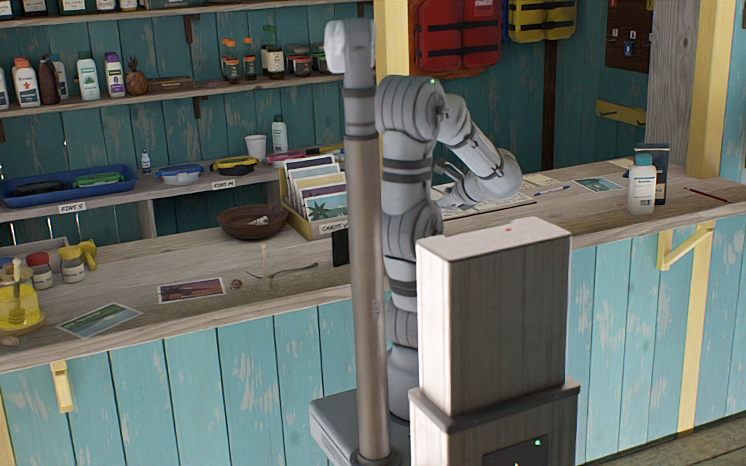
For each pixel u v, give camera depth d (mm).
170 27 3283
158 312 1798
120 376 1986
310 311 2143
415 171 1364
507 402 1295
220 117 3465
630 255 2537
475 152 1540
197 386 2075
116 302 1857
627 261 2533
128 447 2047
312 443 2262
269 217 2302
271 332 2113
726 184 2498
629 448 2777
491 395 1283
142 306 1831
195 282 1945
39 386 1913
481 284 1214
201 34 3337
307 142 3653
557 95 4042
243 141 3535
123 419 2020
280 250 2125
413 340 1485
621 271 2535
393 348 1527
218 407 2115
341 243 1991
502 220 2273
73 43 3158
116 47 3223
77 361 1933
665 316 2668
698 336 2755
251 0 3302
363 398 1358
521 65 3977
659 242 2550
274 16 3439
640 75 3491
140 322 1754
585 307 2518
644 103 3498
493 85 3947
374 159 1230
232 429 2149
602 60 3695
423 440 1326
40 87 2972
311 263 2031
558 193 2483
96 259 2119
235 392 2121
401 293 1450
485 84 3929
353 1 3302
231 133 3504
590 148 3876
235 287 1888
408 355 1502
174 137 3413
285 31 3472
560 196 2454
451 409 1258
